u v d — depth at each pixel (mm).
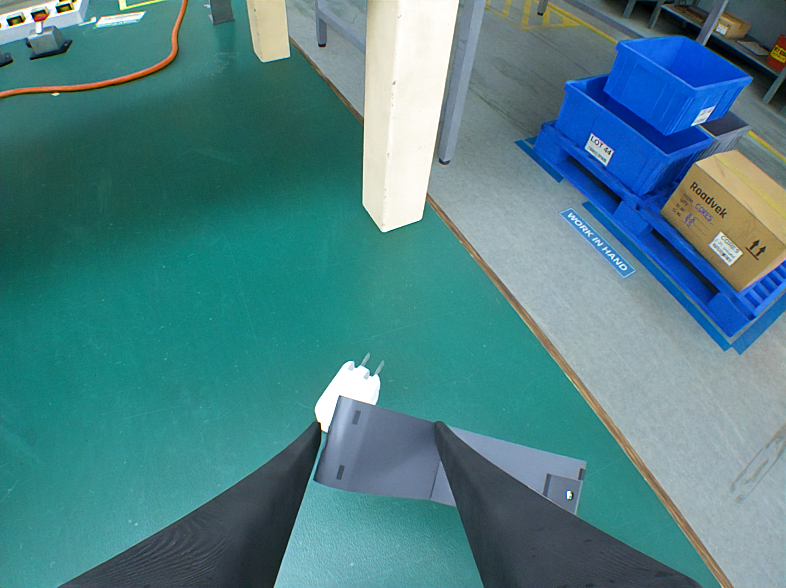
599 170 1542
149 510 267
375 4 278
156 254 401
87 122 531
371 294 389
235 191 460
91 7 806
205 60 645
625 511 286
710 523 934
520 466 173
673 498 975
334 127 543
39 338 336
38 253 391
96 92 579
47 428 291
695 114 1374
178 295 374
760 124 2277
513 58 2382
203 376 330
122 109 551
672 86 1277
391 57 288
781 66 2374
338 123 549
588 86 1612
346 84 2046
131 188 455
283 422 314
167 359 336
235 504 86
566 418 329
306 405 323
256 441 304
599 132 1513
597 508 288
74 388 313
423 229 443
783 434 1083
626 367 1201
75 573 236
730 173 1215
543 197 1629
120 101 564
